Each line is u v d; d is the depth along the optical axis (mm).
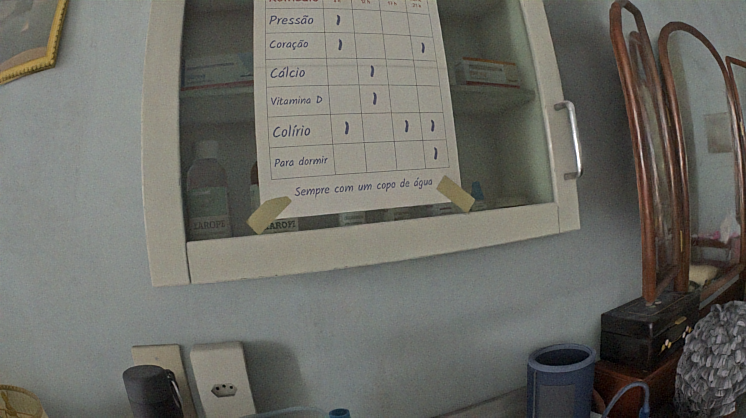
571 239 722
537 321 686
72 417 407
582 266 729
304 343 551
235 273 371
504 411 629
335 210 413
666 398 618
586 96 763
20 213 412
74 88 454
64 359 420
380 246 421
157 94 354
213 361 474
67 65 448
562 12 764
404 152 441
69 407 408
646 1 908
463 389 629
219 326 514
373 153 429
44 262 425
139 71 493
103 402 436
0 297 379
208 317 509
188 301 502
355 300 580
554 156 506
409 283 609
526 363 674
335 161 415
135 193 486
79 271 447
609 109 787
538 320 686
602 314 713
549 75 515
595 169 756
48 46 422
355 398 569
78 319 439
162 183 352
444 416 598
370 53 434
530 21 512
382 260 421
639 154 604
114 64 479
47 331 414
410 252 431
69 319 433
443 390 617
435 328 619
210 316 511
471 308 641
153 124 351
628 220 786
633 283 785
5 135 401
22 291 402
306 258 395
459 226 452
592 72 777
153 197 348
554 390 539
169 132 357
